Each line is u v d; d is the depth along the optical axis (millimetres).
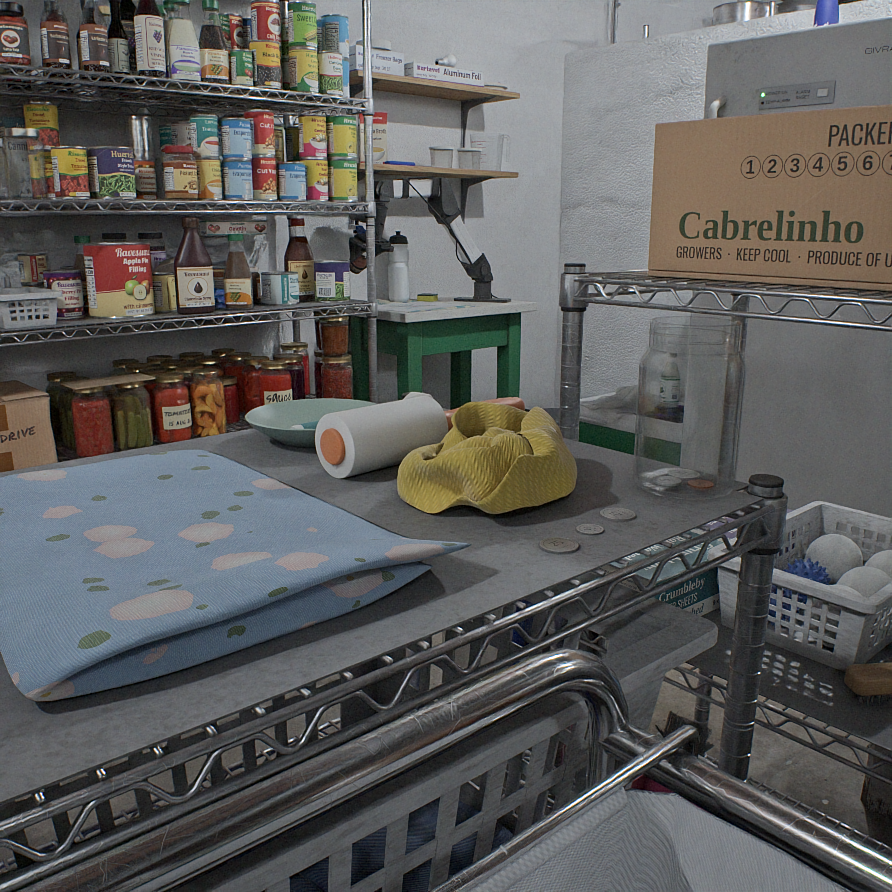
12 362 2264
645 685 614
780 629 979
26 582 436
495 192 3302
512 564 493
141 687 359
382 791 432
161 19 1886
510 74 3231
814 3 3689
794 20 2677
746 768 681
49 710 340
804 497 2216
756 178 825
